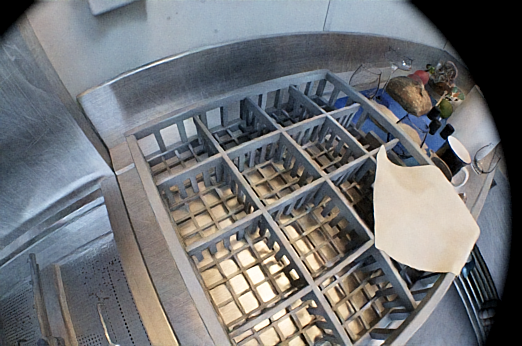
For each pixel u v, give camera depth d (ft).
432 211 0.877
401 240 0.838
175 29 1.001
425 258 0.792
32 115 0.751
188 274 0.758
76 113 0.984
